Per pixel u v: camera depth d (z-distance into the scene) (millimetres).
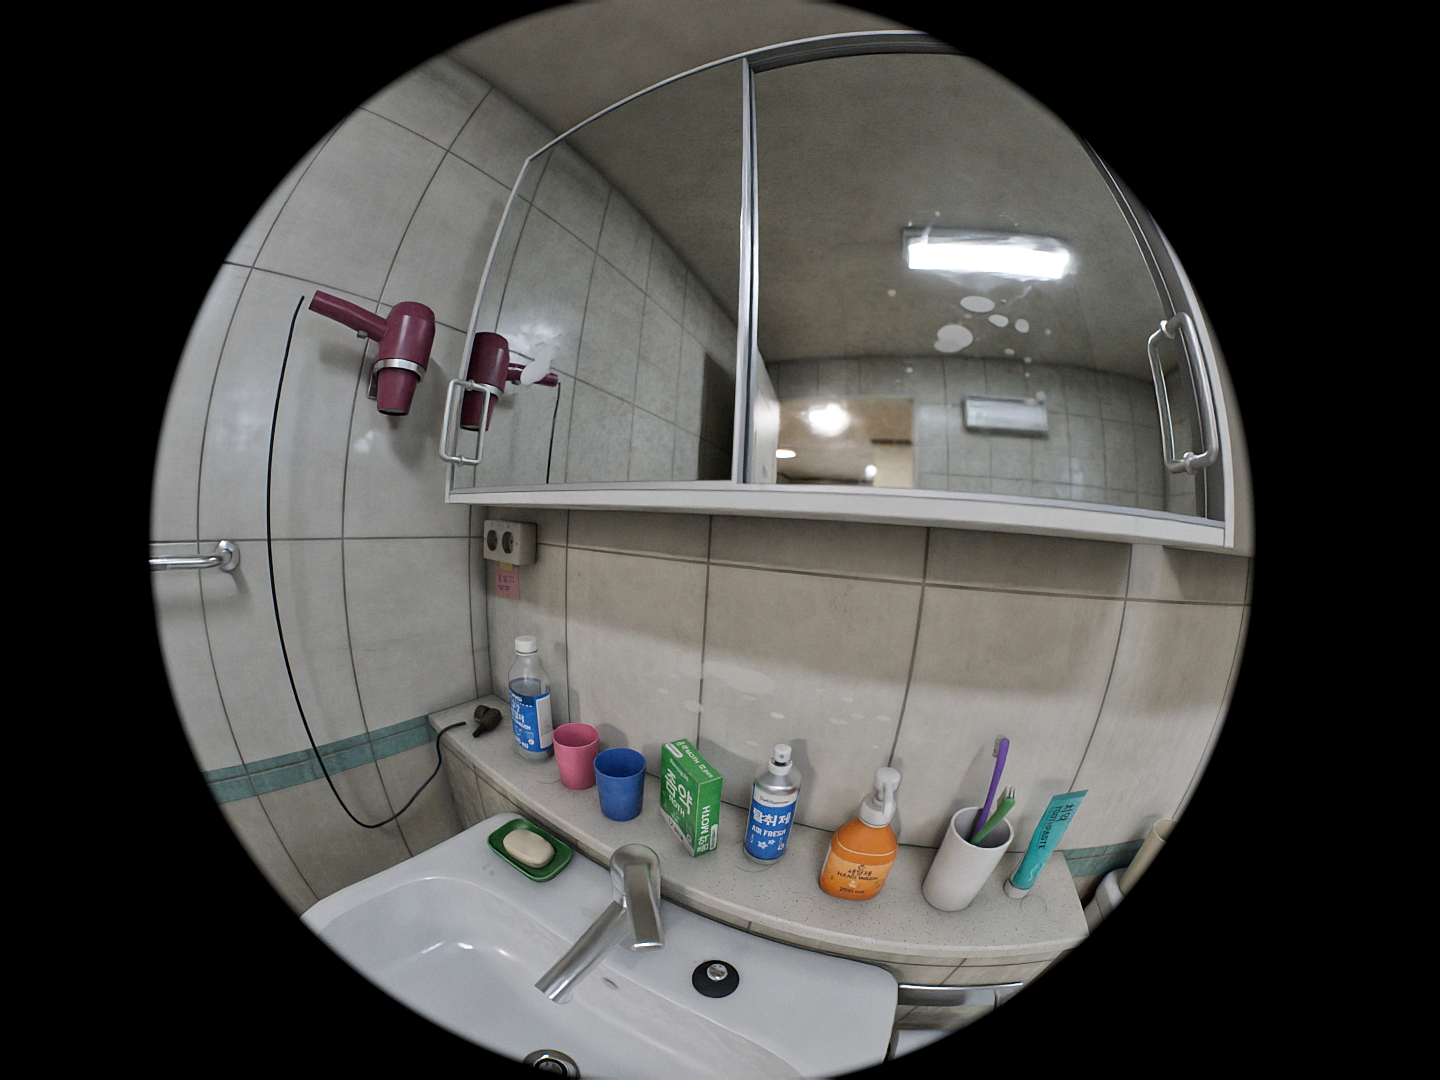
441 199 428
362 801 396
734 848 360
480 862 320
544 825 417
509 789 430
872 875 257
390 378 395
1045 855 196
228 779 176
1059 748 261
